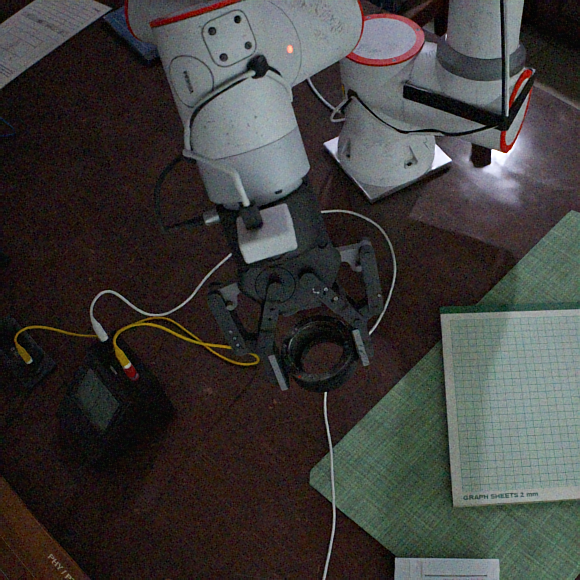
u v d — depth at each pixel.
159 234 1.116
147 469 0.926
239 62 0.497
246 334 0.640
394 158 1.123
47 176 1.177
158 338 1.023
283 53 0.531
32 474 0.914
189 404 0.974
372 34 1.017
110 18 1.382
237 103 0.508
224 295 0.610
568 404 0.981
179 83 0.503
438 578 0.859
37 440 0.939
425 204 1.156
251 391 0.987
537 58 2.718
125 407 0.883
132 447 0.940
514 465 0.936
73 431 0.917
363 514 0.905
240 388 0.988
